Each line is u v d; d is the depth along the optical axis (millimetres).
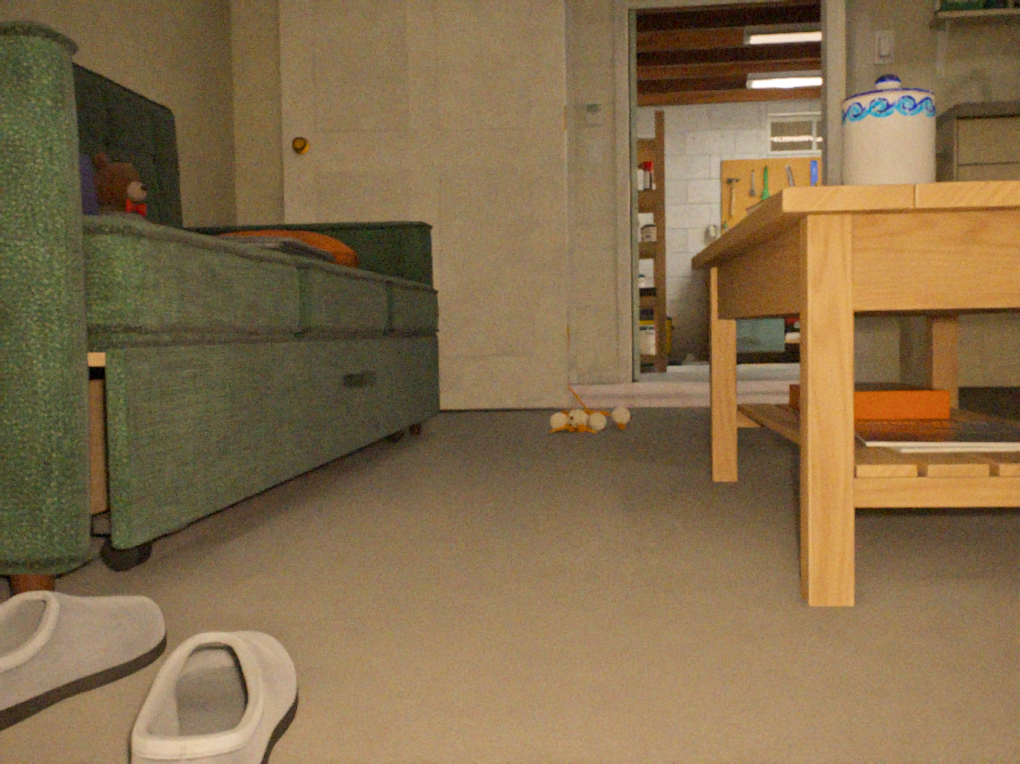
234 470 1336
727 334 1847
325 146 3538
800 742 686
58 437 983
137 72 3012
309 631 964
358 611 1031
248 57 3727
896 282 1008
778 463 2092
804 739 691
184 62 3332
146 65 3069
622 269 5295
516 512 1579
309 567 1230
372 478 1979
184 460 1187
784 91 8088
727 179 8200
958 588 1078
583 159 5303
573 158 5298
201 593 1114
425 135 3544
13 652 744
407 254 2773
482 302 3572
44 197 969
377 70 3526
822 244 1003
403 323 2314
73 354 995
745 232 1219
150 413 1105
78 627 810
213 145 3556
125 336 1071
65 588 1148
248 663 673
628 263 5290
